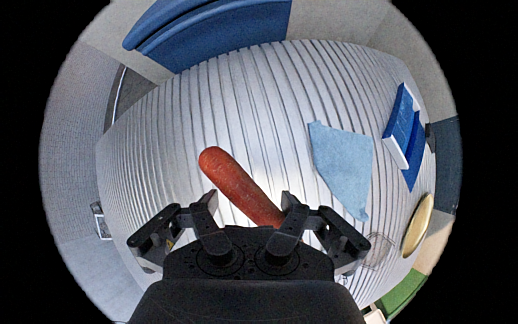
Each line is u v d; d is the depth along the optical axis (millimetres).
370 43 763
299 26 846
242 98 292
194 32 274
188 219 91
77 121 851
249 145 289
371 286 198
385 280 179
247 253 53
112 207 393
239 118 293
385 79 221
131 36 151
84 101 944
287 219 73
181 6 146
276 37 386
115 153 381
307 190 267
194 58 409
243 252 53
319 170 251
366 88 240
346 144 251
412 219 179
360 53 235
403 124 190
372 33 578
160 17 150
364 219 222
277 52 281
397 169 225
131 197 354
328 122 270
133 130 356
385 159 232
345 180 236
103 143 415
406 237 171
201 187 308
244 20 276
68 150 656
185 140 314
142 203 342
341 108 255
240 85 294
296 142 273
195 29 263
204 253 50
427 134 161
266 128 283
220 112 300
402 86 179
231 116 296
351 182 233
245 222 287
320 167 248
